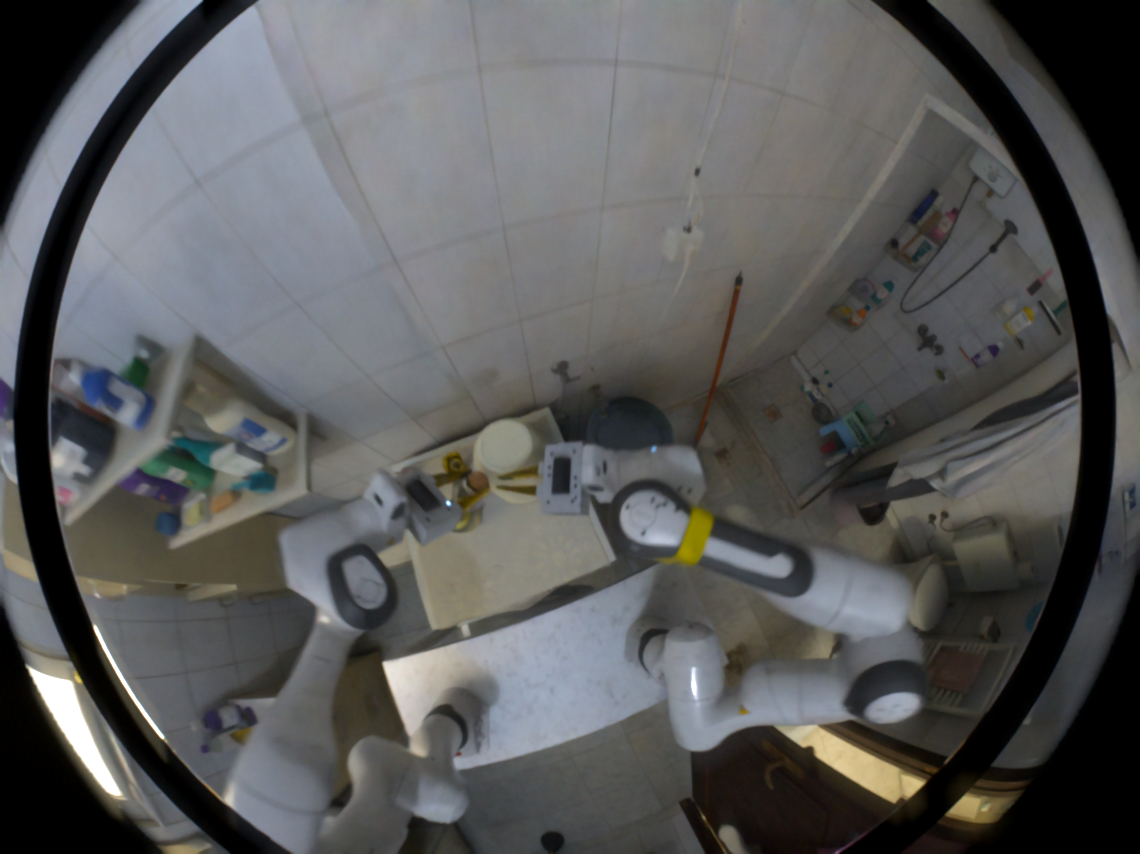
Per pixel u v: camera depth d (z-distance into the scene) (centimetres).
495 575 79.8
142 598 40.2
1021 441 39.2
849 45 22.3
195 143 13.9
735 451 184.9
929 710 53.8
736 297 91.3
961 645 64.4
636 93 32.4
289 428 56.4
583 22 21.8
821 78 30.5
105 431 20.3
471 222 43.7
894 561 144.6
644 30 23.7
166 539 45.4
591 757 108.9
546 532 85.5
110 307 17.6
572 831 85.7
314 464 82.3
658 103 34.4
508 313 66.0
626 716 62.4
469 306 59.5
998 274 58.4
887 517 159.2
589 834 84.5
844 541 154.9
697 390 184.4
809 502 159.1
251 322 37.7
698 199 54.9
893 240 96.3
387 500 37.4
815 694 26.4
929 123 37.1
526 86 28.0
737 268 83.1
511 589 78.2
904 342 123.7
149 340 26.4
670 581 79.2
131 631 30.1
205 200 19.9
